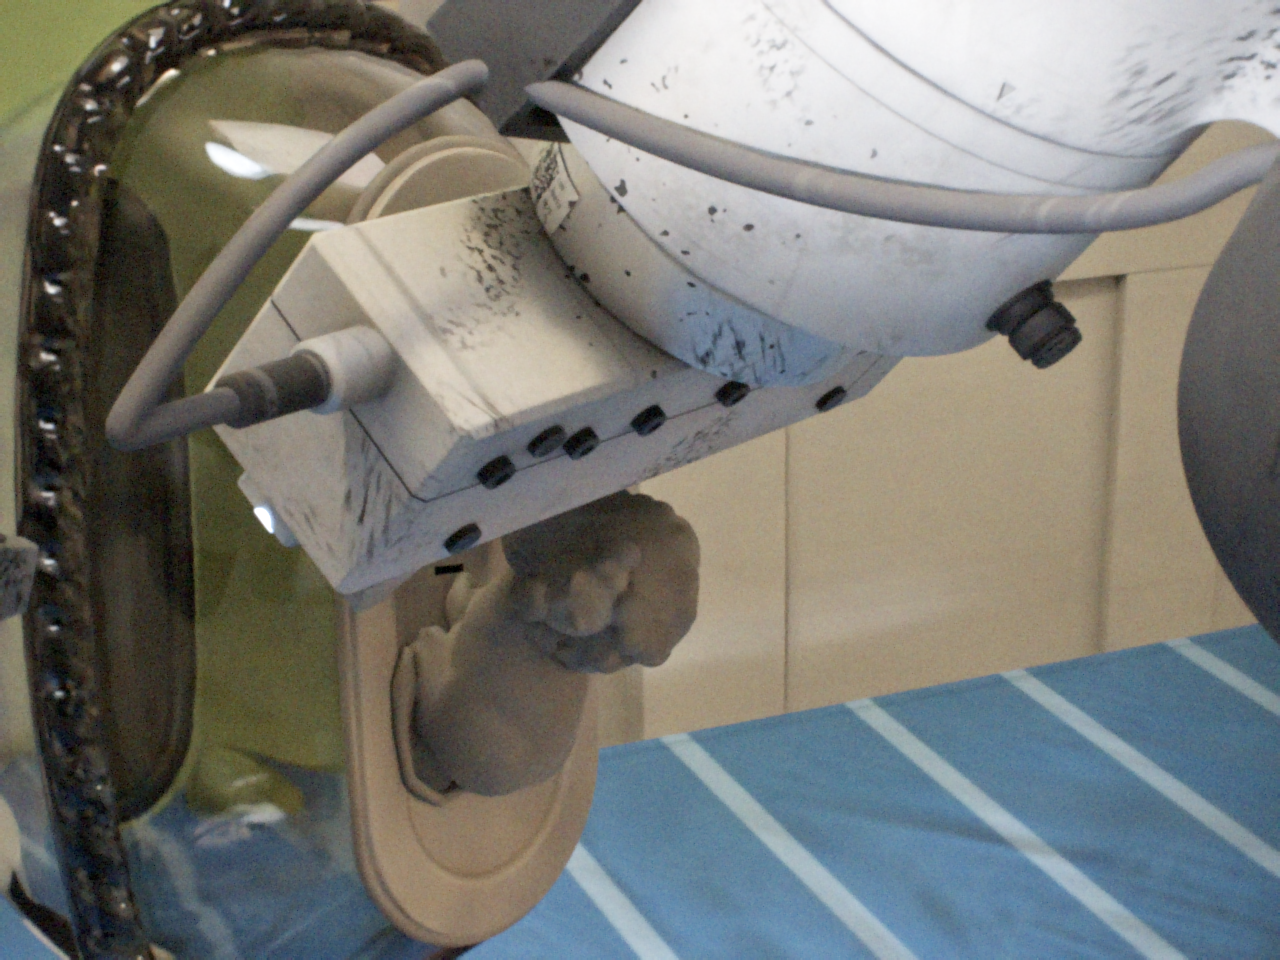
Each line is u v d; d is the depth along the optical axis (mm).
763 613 1738
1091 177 331
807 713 988
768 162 314
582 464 384
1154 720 976
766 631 1743
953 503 1777
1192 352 254
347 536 360
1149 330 1769
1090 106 319
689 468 1680
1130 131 325
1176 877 856
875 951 813
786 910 840
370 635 441
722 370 372
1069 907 838
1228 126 1735
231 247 318
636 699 1743
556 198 371
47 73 991
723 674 1743
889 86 317
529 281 366
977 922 830
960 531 1787
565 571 418
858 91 319
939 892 849
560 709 441
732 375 373
